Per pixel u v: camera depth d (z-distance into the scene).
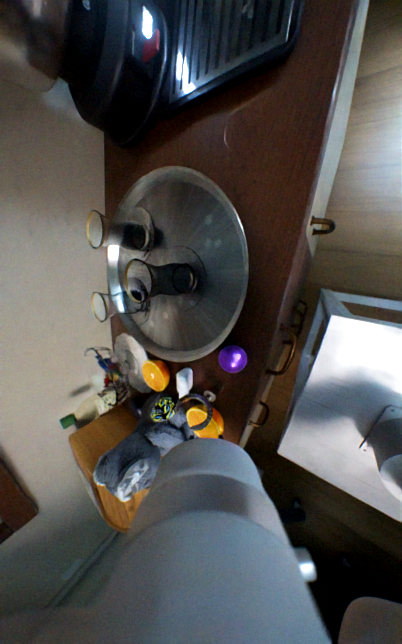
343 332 0.279
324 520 1.112
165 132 0.251
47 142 0.292
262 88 0.167
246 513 0.058
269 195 0.191
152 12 0.172
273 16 0.134
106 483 0.258
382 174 0.633
